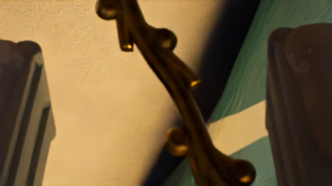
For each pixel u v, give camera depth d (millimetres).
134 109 527
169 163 580
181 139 193
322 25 99
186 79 199
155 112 534
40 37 461
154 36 204
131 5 208
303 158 83
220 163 189
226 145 510
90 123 527
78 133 532
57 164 551
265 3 431
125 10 207
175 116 542
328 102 88
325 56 93
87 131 532
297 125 87
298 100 90
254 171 189
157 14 469
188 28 483
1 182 86
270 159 569
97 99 511
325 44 95
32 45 104
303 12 467
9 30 451
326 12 483
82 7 451
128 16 207
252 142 534
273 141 100
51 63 478
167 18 473
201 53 502
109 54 484
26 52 103
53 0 443
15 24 449
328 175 80
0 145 90
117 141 548
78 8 451
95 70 491
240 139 519
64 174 561
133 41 206
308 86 91
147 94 519
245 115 505
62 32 462
